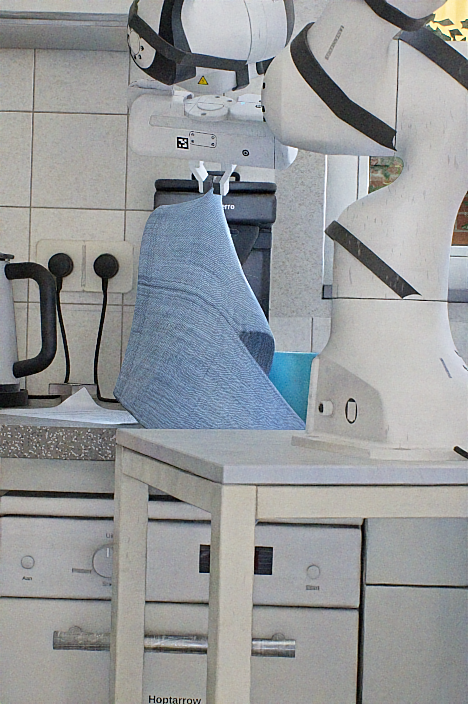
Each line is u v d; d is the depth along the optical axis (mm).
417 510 1408
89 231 2641
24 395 2400
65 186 2641
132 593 1717
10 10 2311
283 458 1437
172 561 2051
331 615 2052
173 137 1964
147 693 2059
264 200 2305
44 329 2378
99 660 2060
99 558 2031
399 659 2068
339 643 2052
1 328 2373
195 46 1743
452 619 2066
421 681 2068
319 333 2637
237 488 1361
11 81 2639
